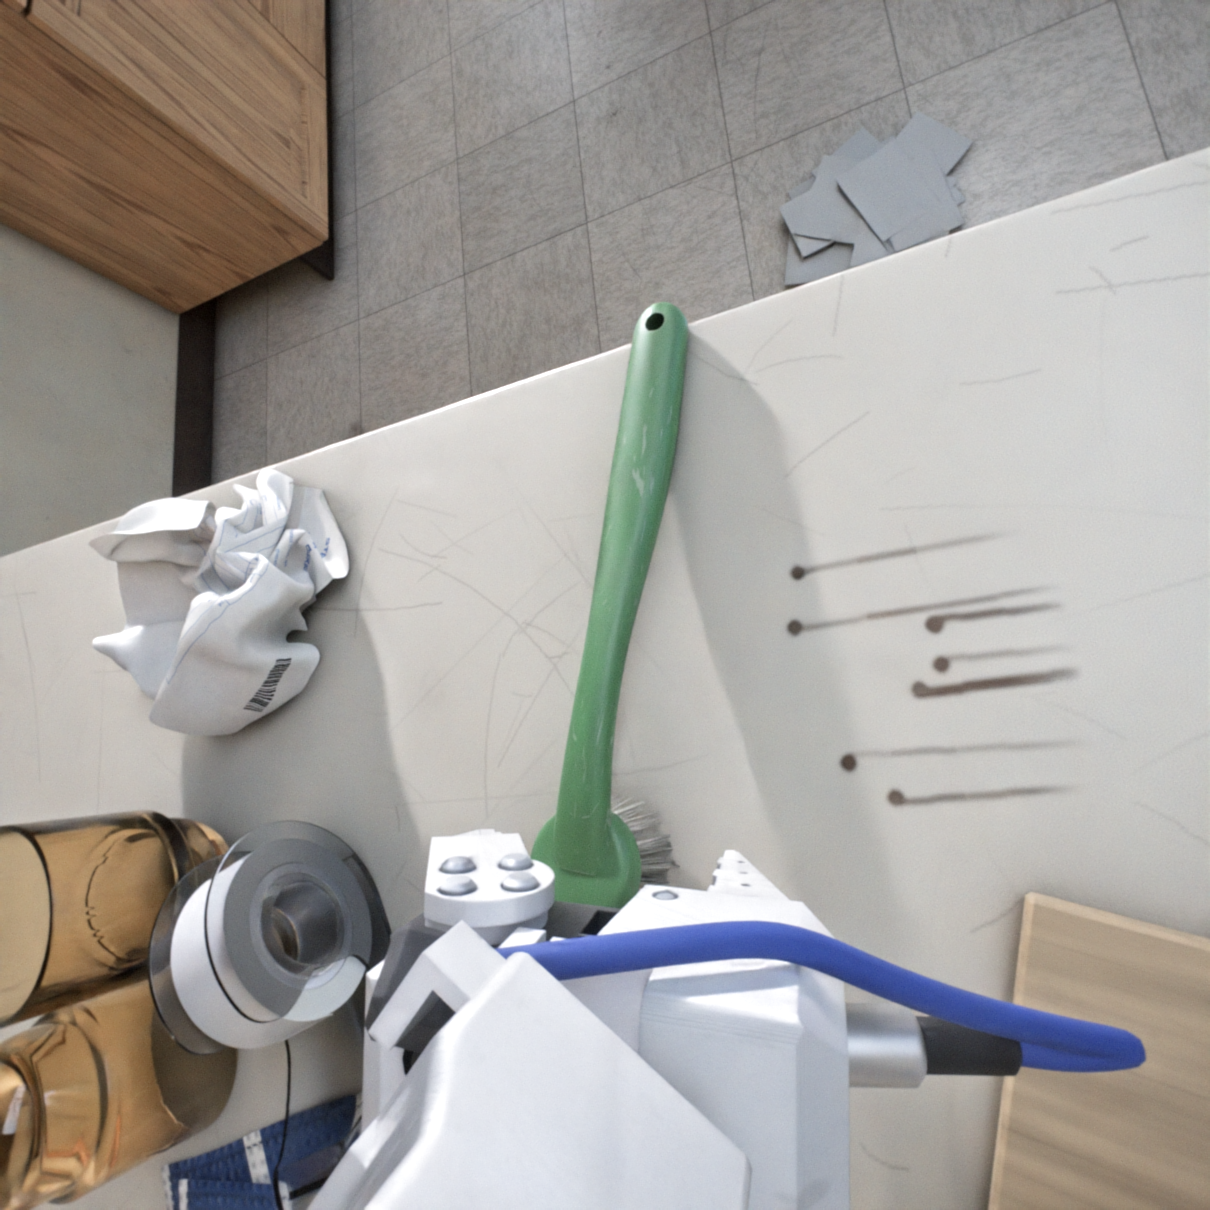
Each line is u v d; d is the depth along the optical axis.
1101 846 0.216
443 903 0.111
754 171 1.334
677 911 0.115
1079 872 0.217
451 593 0.336
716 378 0.296
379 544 0.361
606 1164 0.058
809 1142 0.083
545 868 0.125
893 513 0.258
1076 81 1.117
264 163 1.528
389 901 0.323
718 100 1.393
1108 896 0.214
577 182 1.509
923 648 0.246
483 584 0.329
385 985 0.081
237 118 1.473
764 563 0.275
